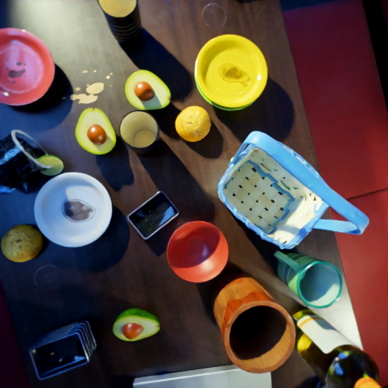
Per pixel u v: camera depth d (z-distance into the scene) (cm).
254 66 49.5
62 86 49.4
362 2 88.0
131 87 47.1
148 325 47.0
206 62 48.4
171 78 51.7
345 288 55.7
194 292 52.1
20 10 48.7
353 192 86.4
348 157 86.1
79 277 49.6
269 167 49.5
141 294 50.9
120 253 50.5
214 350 52.5
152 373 51.1
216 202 52.6
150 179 51.2
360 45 86.7
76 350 44.5
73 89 49.6
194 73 52.2
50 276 49.0
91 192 48.1
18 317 48.4
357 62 86.5
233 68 49.1
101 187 47.2
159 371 51.2
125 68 50.7
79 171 49.7
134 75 46.3
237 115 53.2
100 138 45.4
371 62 87.4
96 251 50.0
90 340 46.8
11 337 74.3
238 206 52.1
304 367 54.6
